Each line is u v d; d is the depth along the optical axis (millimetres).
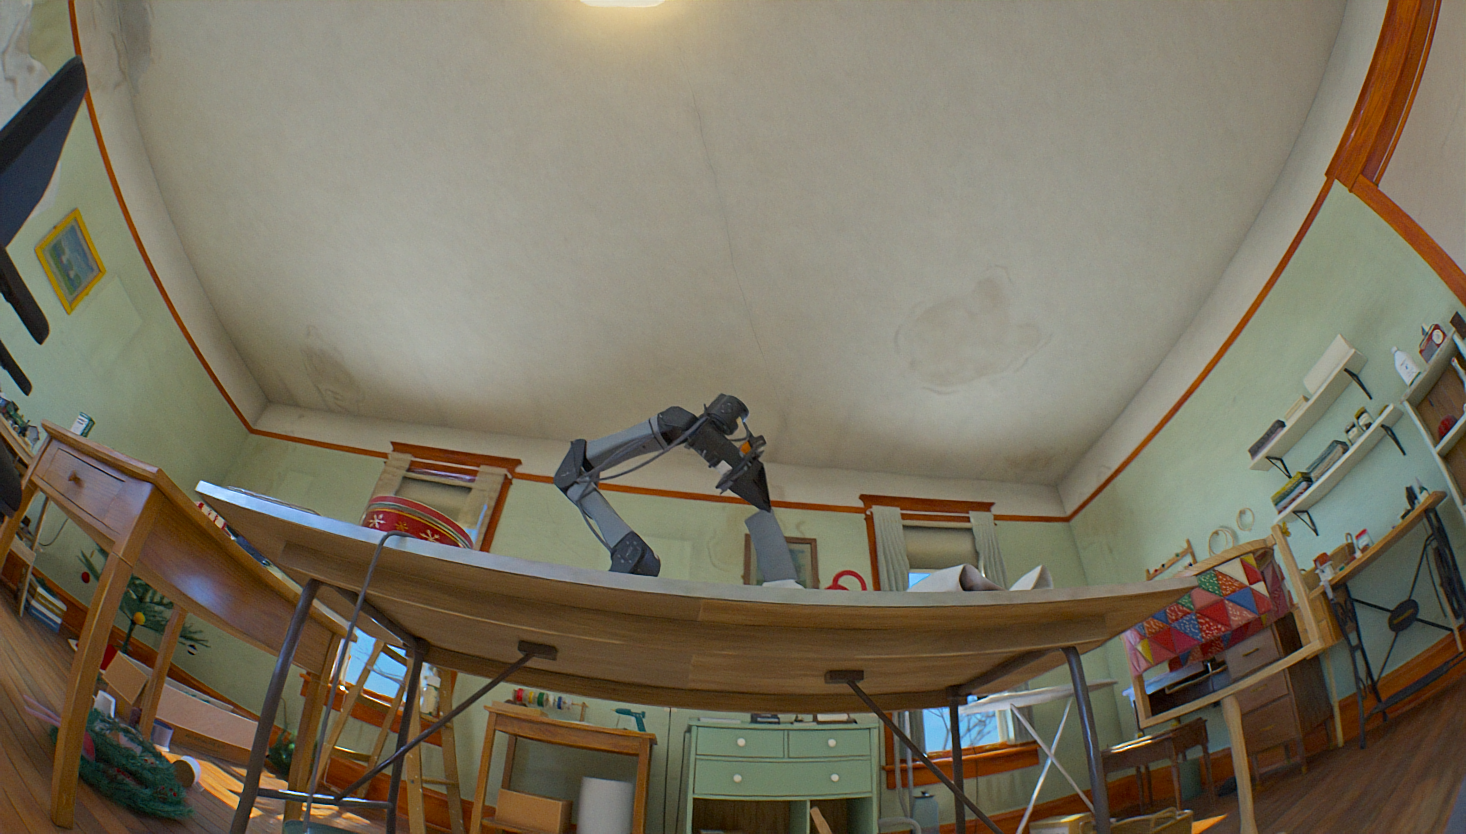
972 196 2026
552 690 1029
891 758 2325
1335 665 1027
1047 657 926
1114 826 945
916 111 1762
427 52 1522
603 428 3366
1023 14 1367
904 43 1550
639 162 1996
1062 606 658
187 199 1767
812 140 1902
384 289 2473
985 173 1932
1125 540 2848
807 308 2575
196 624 1979
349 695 1691
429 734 704
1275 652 1197
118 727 427
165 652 811
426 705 1858
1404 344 854
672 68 1682
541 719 1901
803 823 1823
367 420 3346
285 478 2878
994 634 693
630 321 2674
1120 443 3033
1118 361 2693
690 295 2538
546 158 1964
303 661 914
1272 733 1054
